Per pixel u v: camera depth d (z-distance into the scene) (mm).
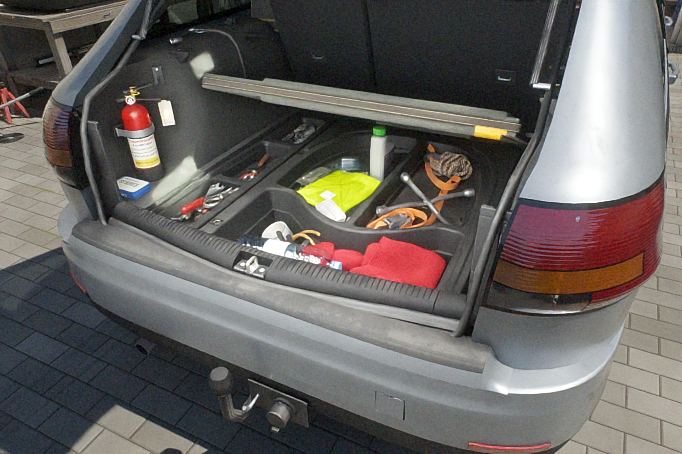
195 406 1704
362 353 1110
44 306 2138
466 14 1671
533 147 999
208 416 1670
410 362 1067
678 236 2471
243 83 1648
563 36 1100
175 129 1781
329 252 1520
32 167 3240
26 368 1859
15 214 2763
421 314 1132
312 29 1980
